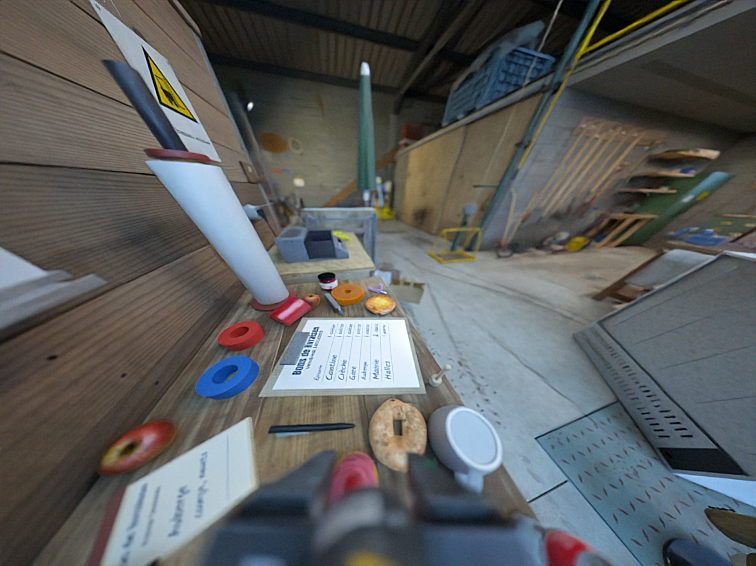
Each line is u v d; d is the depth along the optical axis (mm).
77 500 200
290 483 98
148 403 283
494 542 76
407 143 5259
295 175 6009
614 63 1429
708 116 2252
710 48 1239
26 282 167
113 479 214
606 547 538
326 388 314
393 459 220
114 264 271
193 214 313
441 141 3427
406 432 247
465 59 4101
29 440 178
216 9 3156
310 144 5526
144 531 177
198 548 175
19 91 211
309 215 1269
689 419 687
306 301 489
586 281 2217
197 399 296
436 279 2163
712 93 1760
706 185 2877
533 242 3445
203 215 314
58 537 178
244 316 489
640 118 2148
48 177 222
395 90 5059
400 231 4691
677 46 1230
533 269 2530
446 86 5019
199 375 334
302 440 251
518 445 752
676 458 681
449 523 81
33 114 218
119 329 263
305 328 447
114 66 207
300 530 77
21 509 168
